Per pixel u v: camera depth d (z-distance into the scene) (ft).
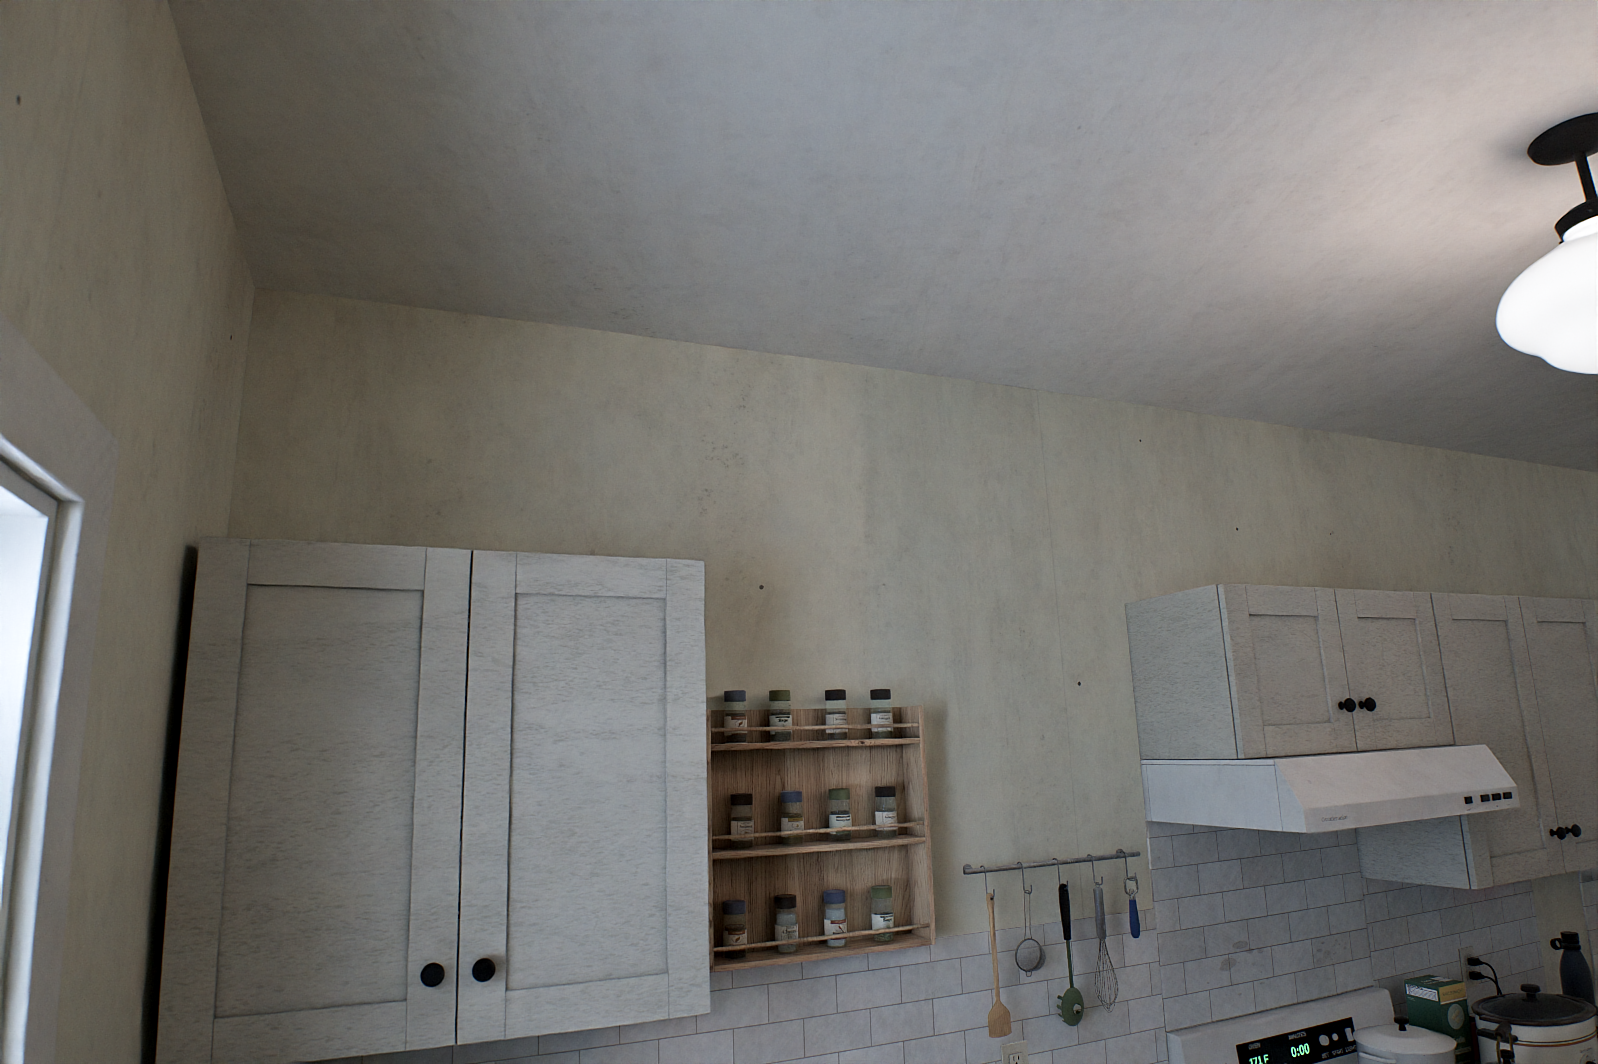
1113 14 3.825
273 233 5.260
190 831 4.223
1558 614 8.562
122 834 3.683
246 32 3.748
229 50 3.841
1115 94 4.326
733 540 6.733
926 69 4.140
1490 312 6.719
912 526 7.322
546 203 5.091
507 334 6.429
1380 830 8.177
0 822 2.594
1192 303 6.513
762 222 5.358
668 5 3.725
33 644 2.738
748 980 6.079
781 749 6.516
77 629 2.907
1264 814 6.485
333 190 4.880
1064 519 7.905
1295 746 6.903
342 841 4.477
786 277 6.010
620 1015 4.755
